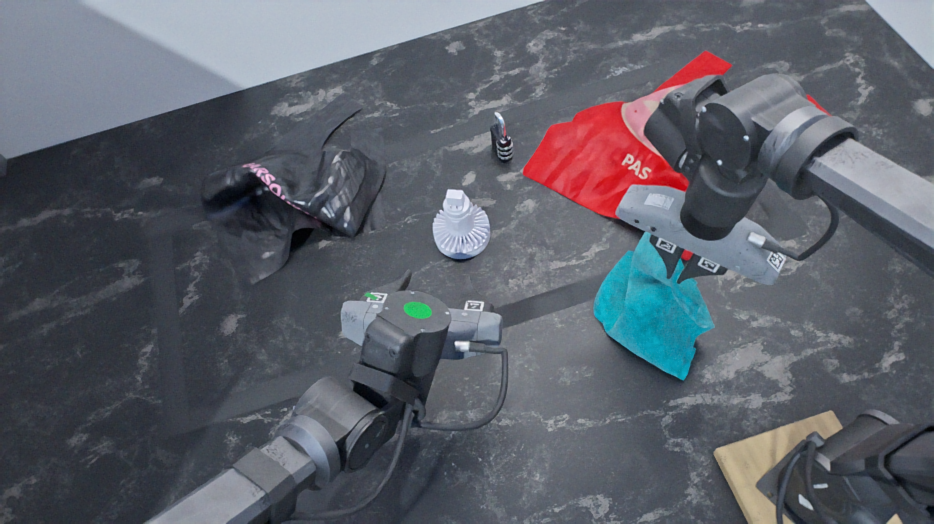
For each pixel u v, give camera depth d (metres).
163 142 1.094
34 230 1.029
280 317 0.898
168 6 0.977
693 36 1.076
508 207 0.946
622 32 1.100
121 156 1.088
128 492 0.798
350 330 0.666
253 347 0.879
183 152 1.077
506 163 0.987
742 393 0.773
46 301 0.957
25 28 0.943
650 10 1.119
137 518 0.781
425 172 0.997
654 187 0.652
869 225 0.414
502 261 0.902
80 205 1.044
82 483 0.811
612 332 0.812
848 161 0.429
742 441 0.728
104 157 1.092
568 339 0.833
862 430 0.582
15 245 1.018
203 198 0.979
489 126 1.028
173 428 0.833
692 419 0.765
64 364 0.900
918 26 0.988
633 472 0.742
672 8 1.115
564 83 1.056
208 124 1.103
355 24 1.093
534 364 0.821
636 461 0.748
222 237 0.975
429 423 0.567
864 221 0.417
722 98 0.484
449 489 0.756
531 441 0.773
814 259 0.849
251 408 0.835
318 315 0.892
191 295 0.933
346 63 1.139
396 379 0.515
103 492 0.802
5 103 1.031
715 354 0.801
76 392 0.876
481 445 0.778
